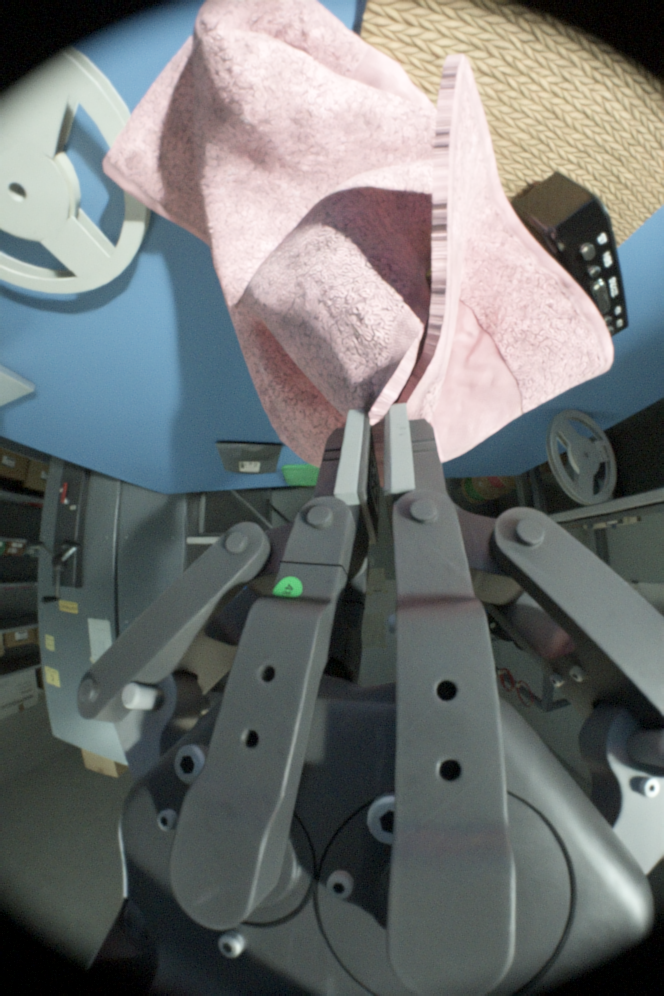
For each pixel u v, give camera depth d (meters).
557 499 1.411
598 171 0.076
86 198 0.090
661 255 0.113
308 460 0.158
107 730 0.852
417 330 0.066
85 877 0.594
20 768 1.114
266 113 0.057
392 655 2.076
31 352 0.197
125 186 0.083
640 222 0.095
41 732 1.450
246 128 0.063
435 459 0.064
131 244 0.125
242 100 0.050
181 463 0.622
